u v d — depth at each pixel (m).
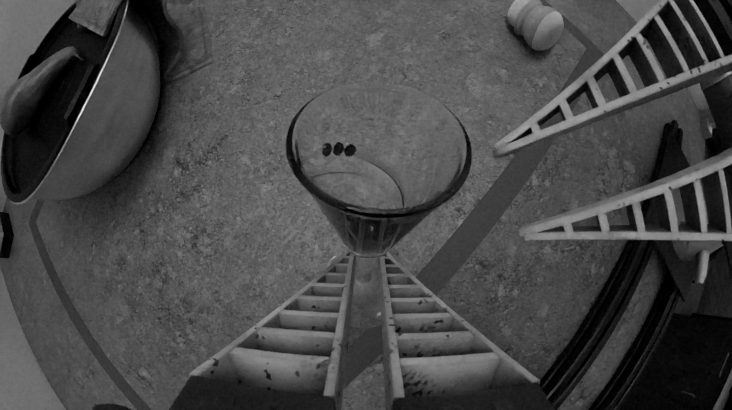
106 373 0.253
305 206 0.276
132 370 0.255
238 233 0.273
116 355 0.256
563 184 0.279
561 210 0.276
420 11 0.301
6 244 0.250
